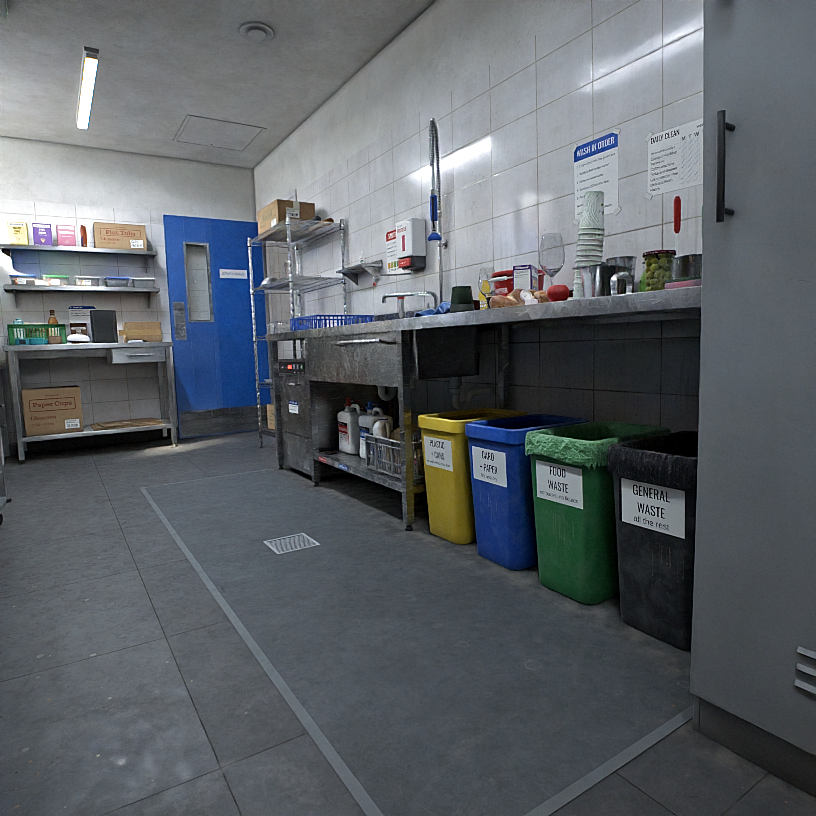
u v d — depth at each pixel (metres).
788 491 0.909
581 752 1.062
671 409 1.989
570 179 2.275
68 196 4.694
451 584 1.849
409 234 3.121
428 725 1.157
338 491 3.113
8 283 4.514
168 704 1.251
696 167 1.832
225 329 5.352
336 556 2.134
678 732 1.106
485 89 2.647
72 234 4.592
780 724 0.946
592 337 2.254
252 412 5.554
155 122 4.304
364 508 2.765
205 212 5.308
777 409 0.913
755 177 0.909
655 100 1.931
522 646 1.452
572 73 2.217
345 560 2.090
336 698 1.258
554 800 0.949
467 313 1.887
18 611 1.731
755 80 0.893
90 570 2.059
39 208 4.589
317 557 2.129
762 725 0.972
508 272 2.242
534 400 2.559
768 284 0.908
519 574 1.911
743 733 1.025
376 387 3.504
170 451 4.574
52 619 1.674
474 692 1.264
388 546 2.224
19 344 4.145
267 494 3.094
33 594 1.856
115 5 2.816
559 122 2.295
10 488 3.415
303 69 3.578
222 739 1.132
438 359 2.505
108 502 3.024
